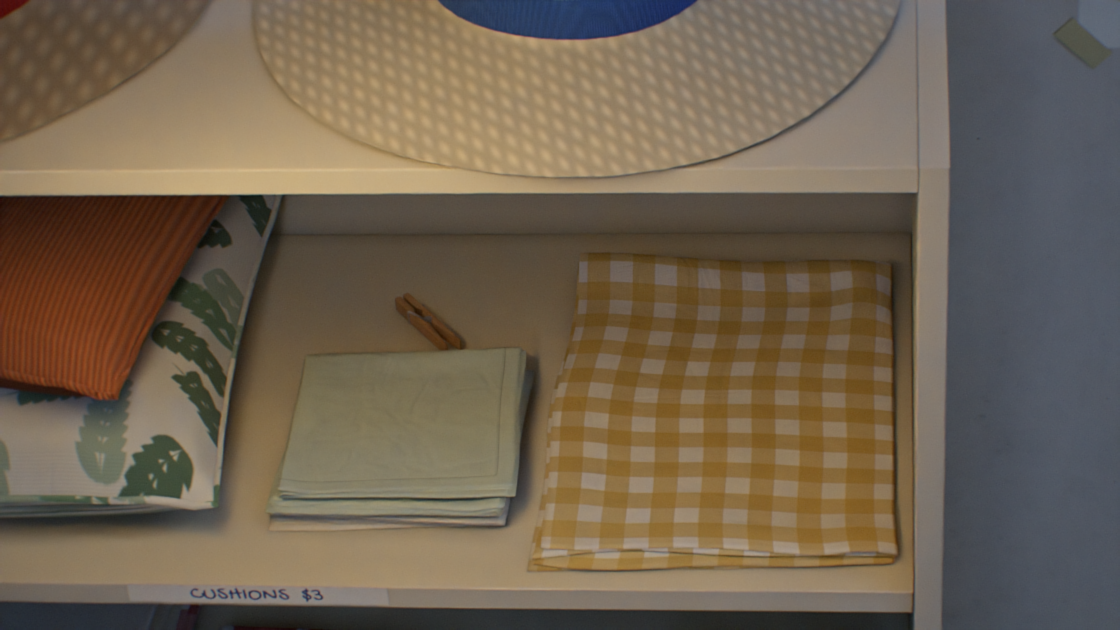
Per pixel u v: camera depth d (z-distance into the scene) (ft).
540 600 5.955
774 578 5.913
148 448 6.024
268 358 6.638
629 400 6.391
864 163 5.223
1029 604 7.599
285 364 6.615
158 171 5.355
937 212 5.255
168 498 6.009
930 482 5.639
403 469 6.154
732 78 5.422
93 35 5.716
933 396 5.511
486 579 5.972
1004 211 6.856
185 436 6.056
